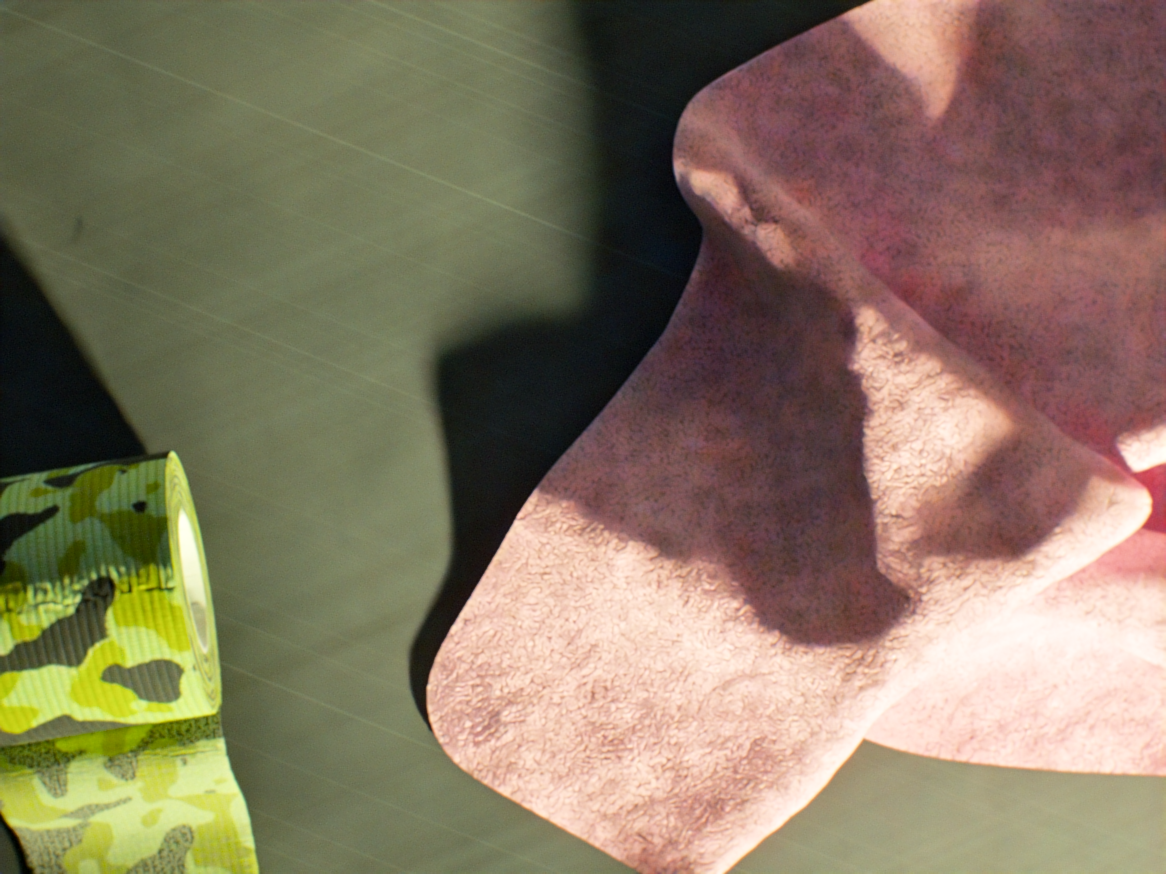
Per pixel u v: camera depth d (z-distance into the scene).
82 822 0.539
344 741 0.547
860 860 0.545
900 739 0.545
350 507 0.550
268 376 0.552
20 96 0.556
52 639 0.494
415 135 0.555
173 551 0.497
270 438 0.551
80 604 0.494
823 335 0.524
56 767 0.524
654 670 0.542
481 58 0.556
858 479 0.518
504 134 0.555
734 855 0.539
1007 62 0.554
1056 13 0.555
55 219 0.555
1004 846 0.546
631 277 0.553
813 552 0.530
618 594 0.538
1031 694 0.546
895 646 0.514
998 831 0.546
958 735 0.545
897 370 0.516
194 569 0.536
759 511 0.536
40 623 0.494
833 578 0.525
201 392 0.552
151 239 0.554
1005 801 0.546
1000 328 0.539
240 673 0.548
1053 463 0.515
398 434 0.551
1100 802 0.546
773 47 0.556
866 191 0.551
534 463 0.551
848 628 0.519
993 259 0.545
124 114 0.556
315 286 0.553
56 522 0.500
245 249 0.554
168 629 0.495
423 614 0.549
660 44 0.557
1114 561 0.519
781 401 0.537
